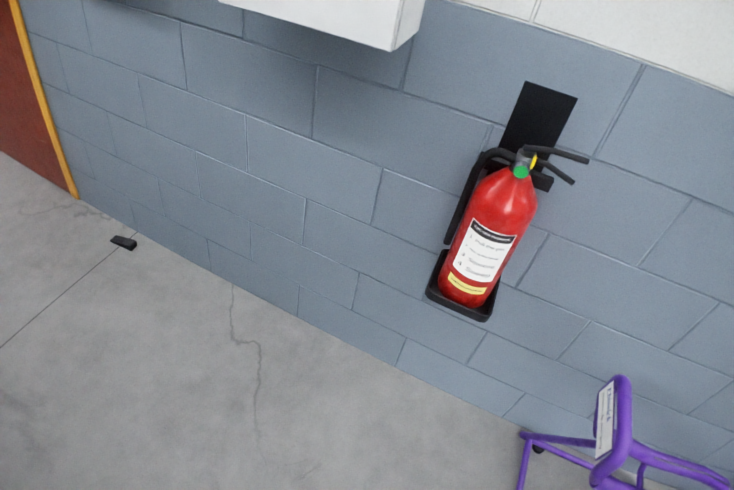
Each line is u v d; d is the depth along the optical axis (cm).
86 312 145.3
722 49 58.8
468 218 83.4
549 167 73.2
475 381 132.1
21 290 146.8
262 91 104.5
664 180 74.0
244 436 122.7
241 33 97.6
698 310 84.4
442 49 79.5
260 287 157.3
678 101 66.0
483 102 81.7
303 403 133.3
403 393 140.3
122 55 120.2
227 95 110.5
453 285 92.2
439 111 86.8
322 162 108.9
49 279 152.8
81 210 182.3
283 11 72.5
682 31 60.4
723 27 57.2
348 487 115.6
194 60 108.8
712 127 65.4
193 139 126.7
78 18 120.1
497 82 78.4
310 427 127.7
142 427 119.4
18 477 100.0
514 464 125.5
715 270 78.0
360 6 66.2
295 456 120.4
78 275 156.5
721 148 66.4
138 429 118.7
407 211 105.4
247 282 159.5
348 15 67.9
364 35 68.6
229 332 148.8
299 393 135.6
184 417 124.0
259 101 106.8
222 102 112.7
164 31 107.8
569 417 122.4
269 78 101.3
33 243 164.1
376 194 106.8
